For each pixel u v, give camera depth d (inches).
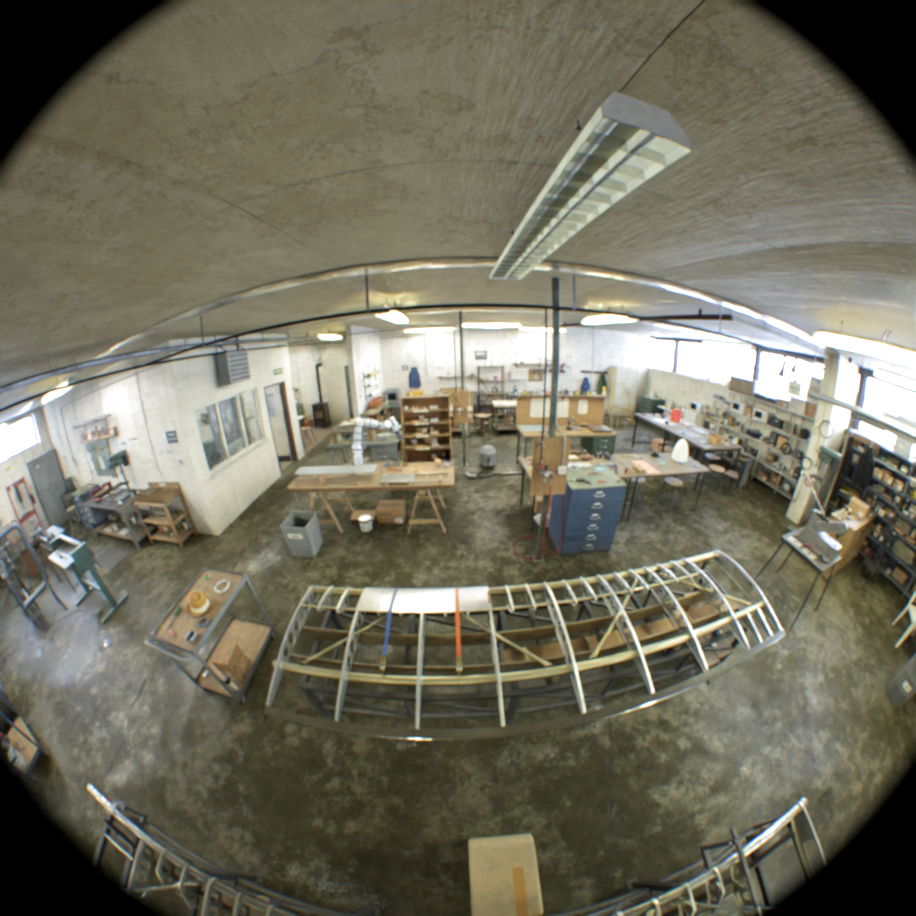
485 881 16.69
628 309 155.93
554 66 9.52
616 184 18.75
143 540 139.01
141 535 134.13
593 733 61.36
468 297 150.12
